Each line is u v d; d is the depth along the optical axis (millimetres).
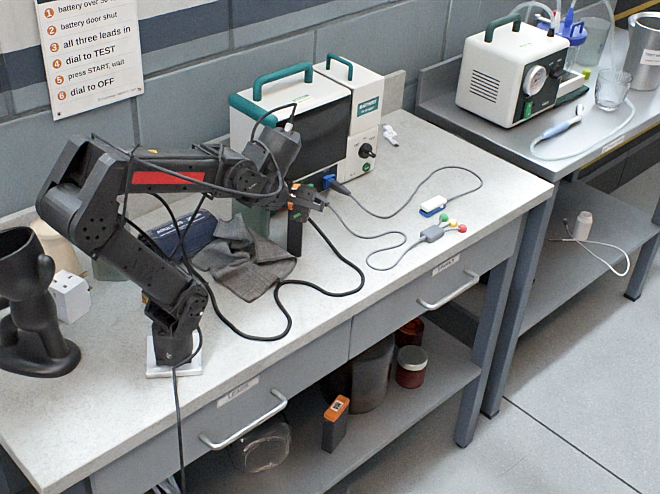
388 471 2181
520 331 2188
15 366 1224
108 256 1037
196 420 1268
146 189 1034
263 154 1192
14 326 1214
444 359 2081
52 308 1192
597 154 1926
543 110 2023
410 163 1803
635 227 2625
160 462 1254
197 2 1470
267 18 1604
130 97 1468
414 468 2194
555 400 2427
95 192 953
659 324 2737
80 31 1327
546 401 2422
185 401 1204
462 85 1990
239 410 1340
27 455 1110
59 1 1277
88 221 964
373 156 1691
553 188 1766
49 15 1277
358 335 1502
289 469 1776
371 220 1614
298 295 1415
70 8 1296
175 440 1254
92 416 1171
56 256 1345
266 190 1212
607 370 2544
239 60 1605
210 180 1116
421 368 1953
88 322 1329
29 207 1408
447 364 2067
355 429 1878
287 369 1385
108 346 1287
